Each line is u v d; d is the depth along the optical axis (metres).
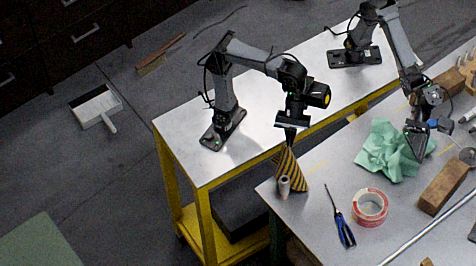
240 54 2.778
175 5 4.431
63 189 3.976
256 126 3.181
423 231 2.933
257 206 3.594
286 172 2.952
